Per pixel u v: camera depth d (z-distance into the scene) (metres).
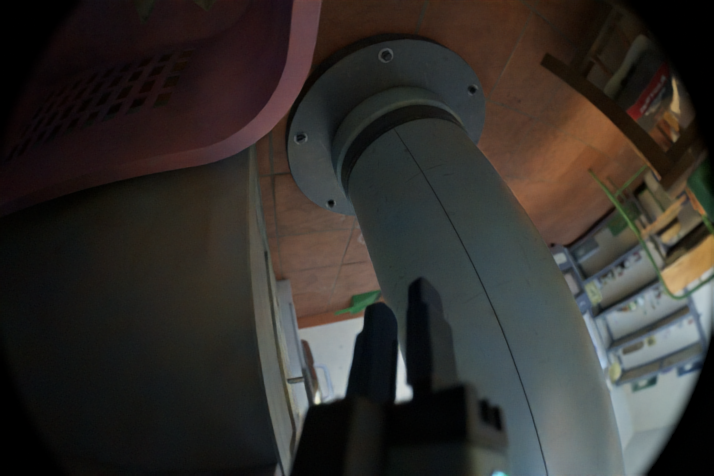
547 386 0.163
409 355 0.112
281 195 0.610
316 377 0.879
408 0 0.278
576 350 0.173
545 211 1.193
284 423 0.261
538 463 0.134
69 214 0.164
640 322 1.528
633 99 0.309
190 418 0.118
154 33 0.208
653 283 1.377
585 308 1.487
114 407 0.102
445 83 0.390
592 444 0.120
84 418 0.086
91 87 0.172
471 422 0.060
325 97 0.373
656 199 1.261
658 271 0.580
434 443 0.064
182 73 0.208
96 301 0.136
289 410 0.368
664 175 0.196
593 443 0.120
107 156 0.145
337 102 0.387
